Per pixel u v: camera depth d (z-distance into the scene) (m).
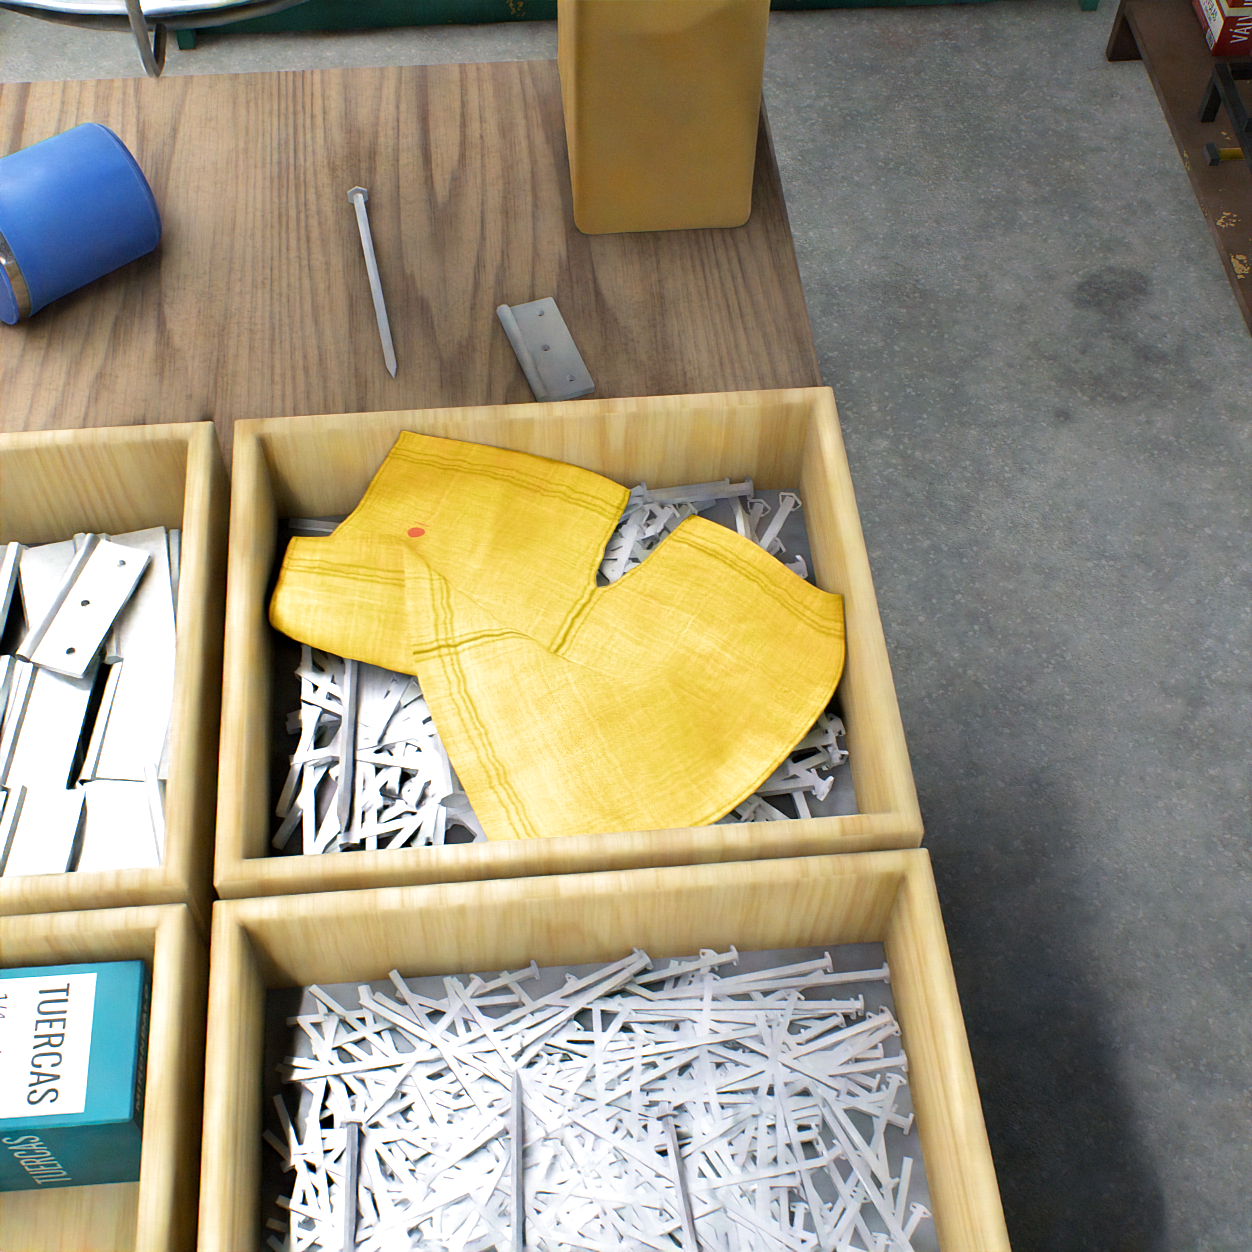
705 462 0.924
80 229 1.007
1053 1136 1.596
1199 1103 1.616
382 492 0.911
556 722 0.820
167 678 0.864
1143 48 2.317
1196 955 1.698
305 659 0.867
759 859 0.763
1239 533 1.988
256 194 1.112
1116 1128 1.601
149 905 0.746
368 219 1.101
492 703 0.832
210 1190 0.664
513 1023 0.769
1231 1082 1.628
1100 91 2.413
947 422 2.072
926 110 2.384
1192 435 2.068
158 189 1.113
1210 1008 1.668
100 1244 0.737
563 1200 0.719
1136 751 1.825
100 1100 0.695
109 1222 0.742
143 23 0.720
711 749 0.830
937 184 2.302
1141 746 1.829
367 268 1.067
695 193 1.078
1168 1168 1.582
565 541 0.896
